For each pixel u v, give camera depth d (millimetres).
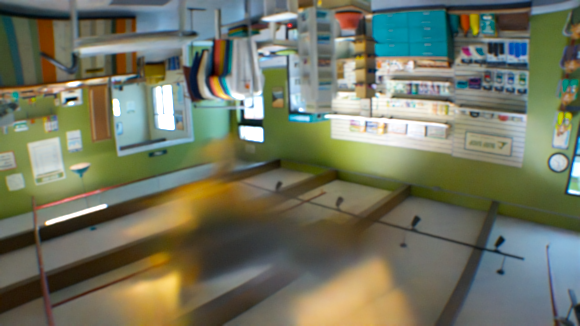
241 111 8087
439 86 4425
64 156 5148
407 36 4115
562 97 2924
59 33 3064
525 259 2868
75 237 3833
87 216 4164
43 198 4891
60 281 2618
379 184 5605
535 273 2592
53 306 1995
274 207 81
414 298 61
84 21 3269
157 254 82
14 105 2661
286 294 2812
